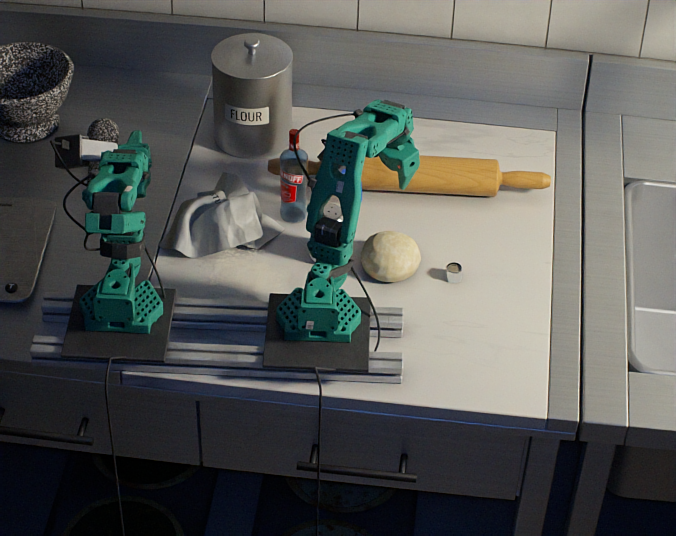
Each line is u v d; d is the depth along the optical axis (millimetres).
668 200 2350
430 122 2435
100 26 2475
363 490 2758
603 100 2448
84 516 2696
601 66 2405
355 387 2006
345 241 1986
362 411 2009
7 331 2068
